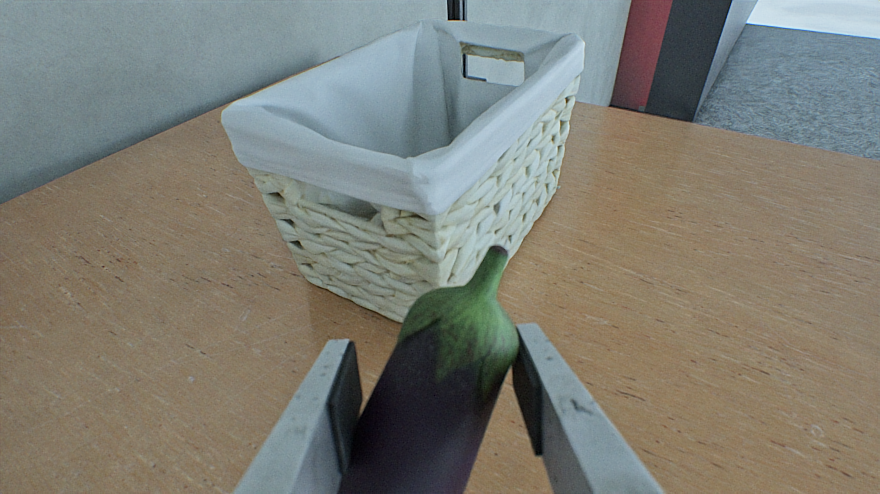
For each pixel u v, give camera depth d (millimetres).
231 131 268
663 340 304
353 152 222
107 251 396
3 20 457
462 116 418
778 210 408
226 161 513
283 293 350
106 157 531
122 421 271
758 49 3433
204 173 494
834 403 264
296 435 93
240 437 262
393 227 251
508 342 117
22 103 491
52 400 284
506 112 252
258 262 378
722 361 289
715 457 243
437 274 256
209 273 370
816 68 3100
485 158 246
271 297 347
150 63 585
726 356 292
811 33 3701
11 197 511
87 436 265
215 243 400
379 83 359
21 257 394
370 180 225
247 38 684
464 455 117
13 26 464
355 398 131
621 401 271
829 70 3066
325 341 313
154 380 293
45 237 415
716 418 260
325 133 316
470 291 121
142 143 556
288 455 88
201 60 638
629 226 398
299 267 352
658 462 243
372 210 291
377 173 219
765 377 279
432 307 117
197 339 318
